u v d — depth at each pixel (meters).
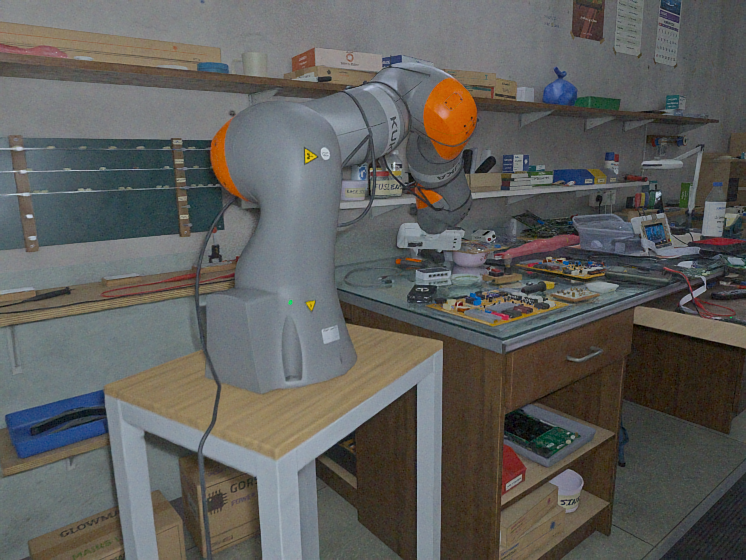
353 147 0.955
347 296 1.600
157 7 1.492
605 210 3.087
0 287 1.366
